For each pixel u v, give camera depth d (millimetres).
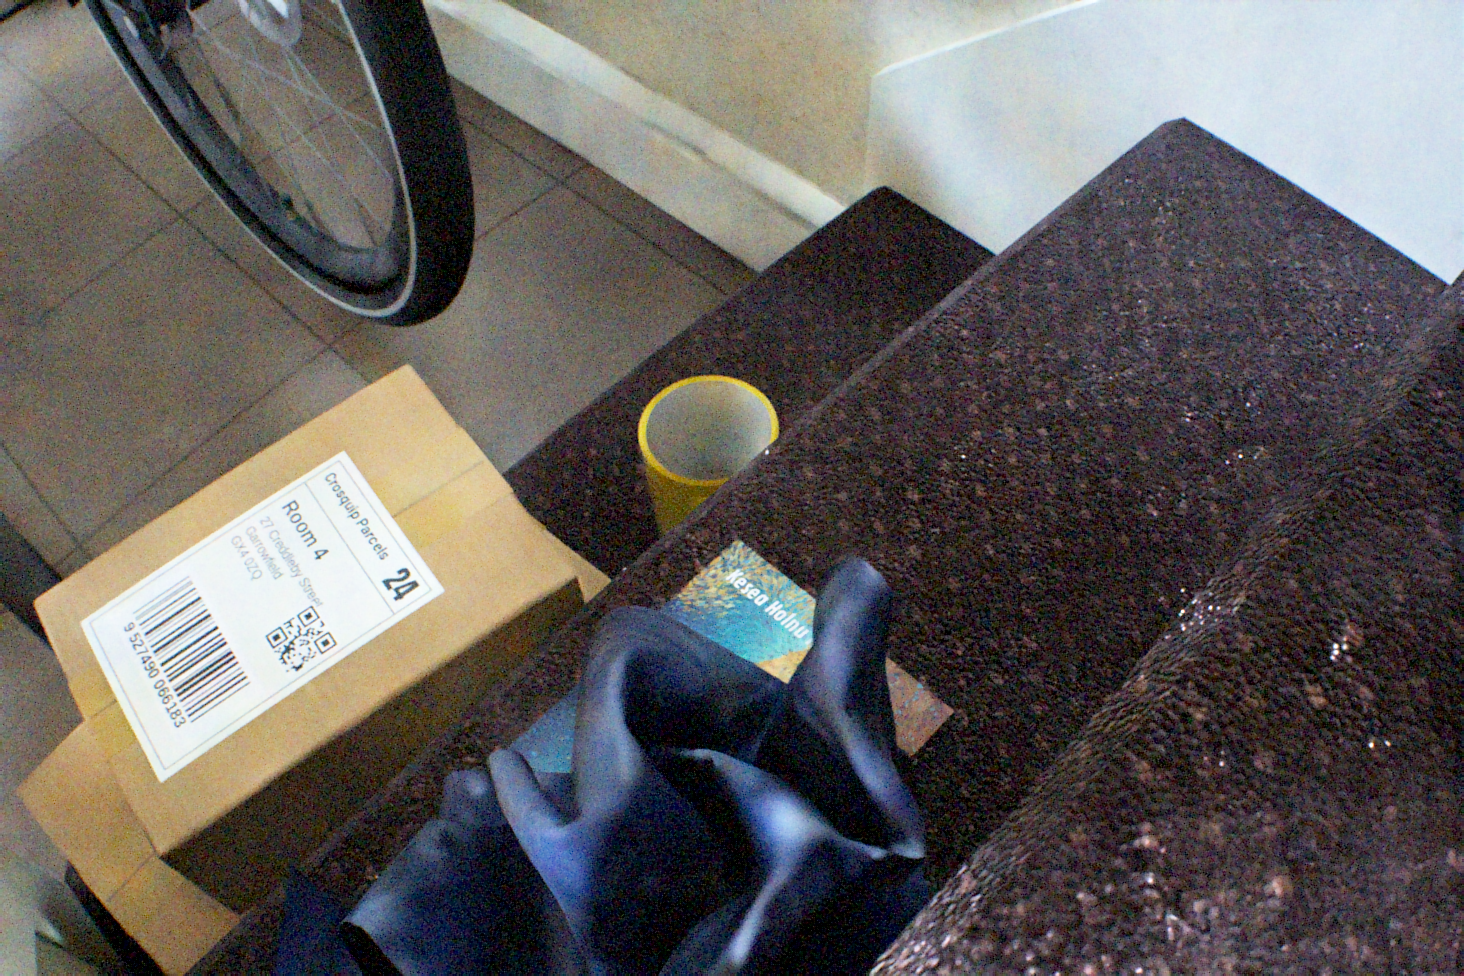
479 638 530
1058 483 585
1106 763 300
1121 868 287
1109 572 564
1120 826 292
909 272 916
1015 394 608
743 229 1146
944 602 553
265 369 1110
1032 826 296
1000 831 301
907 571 559
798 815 402
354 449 571
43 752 926
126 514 1032
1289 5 610
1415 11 561
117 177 1234
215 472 1055
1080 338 627
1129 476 589
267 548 544
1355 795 298
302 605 531
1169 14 669
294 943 427
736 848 453
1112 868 287
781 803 406
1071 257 654
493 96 1285
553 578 543
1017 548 567
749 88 1016
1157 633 551
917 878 487
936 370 612
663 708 469
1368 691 311
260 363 1113
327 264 1047
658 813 408
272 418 1084
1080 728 528
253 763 498
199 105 1072
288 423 1082
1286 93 654
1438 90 584
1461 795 299
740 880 451
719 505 571
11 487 1042
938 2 807
